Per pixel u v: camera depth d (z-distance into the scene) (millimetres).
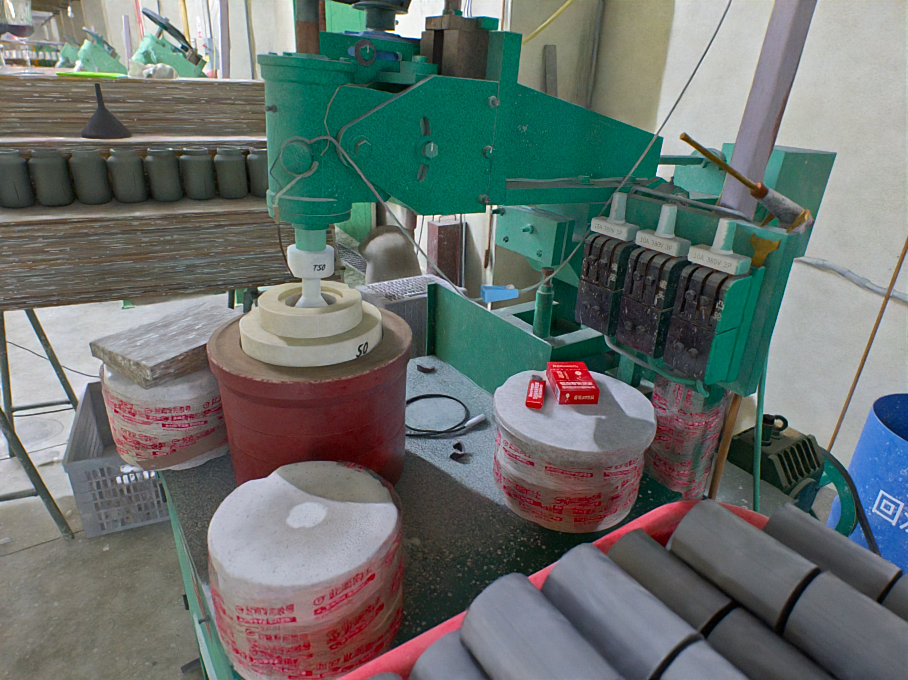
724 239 677
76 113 1728
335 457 748
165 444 849
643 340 788
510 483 806
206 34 7603
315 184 681
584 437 748
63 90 1697
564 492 767
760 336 716
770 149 760
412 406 1064
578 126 922
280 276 1686
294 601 526
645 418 797
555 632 382
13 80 1645
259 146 1745
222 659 650
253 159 1666
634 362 925
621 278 813
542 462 758
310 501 617
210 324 909
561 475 758
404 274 2710
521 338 997
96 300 1519
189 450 863
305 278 744
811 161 1228
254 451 750
